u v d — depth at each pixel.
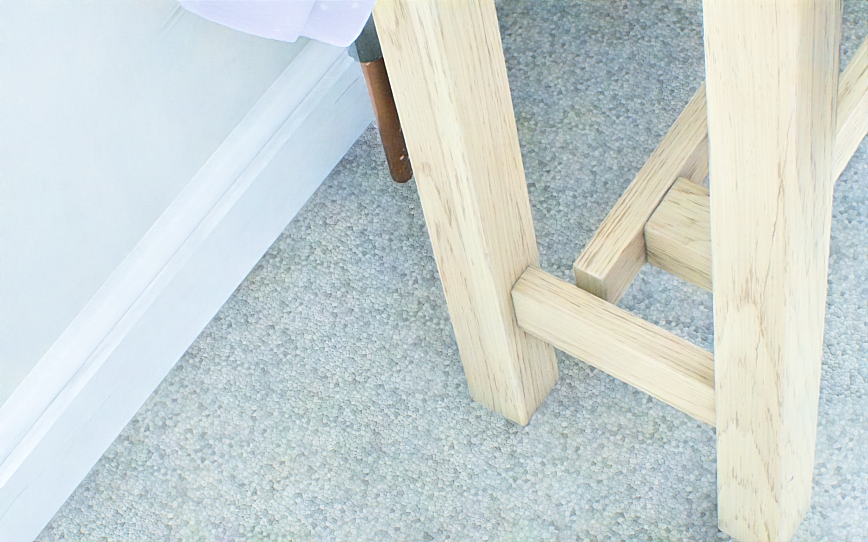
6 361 1.021
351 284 1.160
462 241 0.937
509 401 1.067
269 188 1.154
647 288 1.127
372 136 1.222
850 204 1.138
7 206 0.963
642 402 1.085
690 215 0.985
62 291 1.038
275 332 1.149
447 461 1.083
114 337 1.083
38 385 1.042
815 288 0.819
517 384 1.045
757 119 0.696
